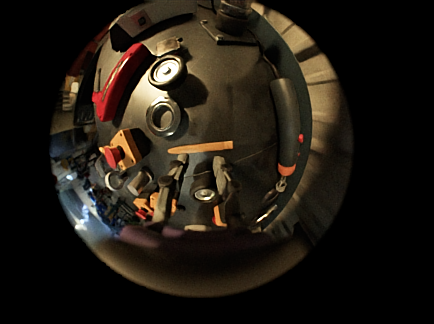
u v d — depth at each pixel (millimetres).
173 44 63
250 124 137
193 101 127
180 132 143
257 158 159
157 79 80
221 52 90
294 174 140
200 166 164
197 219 250
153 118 126
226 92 121
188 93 122
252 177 176
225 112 132
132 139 112
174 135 145
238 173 171
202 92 122
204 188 126
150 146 152
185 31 61
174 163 77
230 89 119
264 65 90
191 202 205
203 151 150
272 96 106
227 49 86
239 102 125
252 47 73
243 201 210
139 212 137
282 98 82
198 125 140
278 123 120
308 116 66
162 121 137
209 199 144
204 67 105
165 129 128
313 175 72
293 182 141
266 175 177
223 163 88
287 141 105
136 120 135
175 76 76
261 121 134
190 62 101
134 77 102
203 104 128
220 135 145
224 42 75
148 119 121
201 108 131
